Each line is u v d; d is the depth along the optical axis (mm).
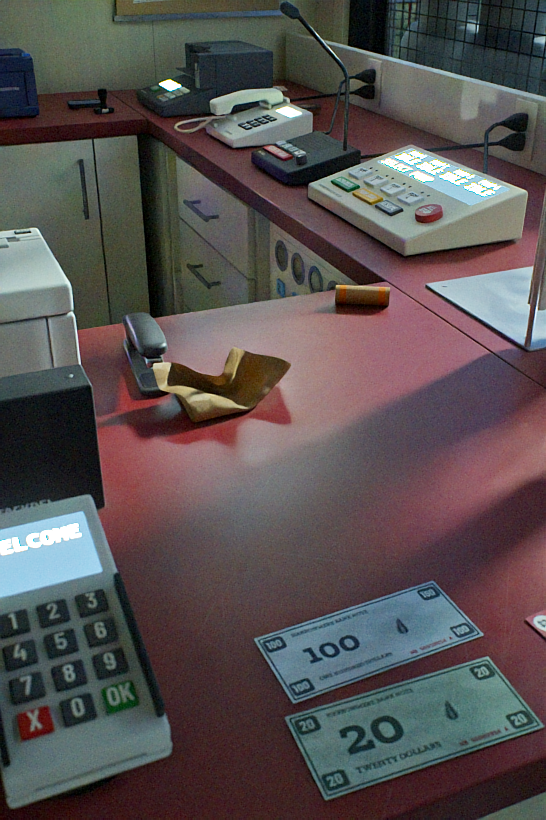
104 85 2681
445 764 550
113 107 2441
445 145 2038
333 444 882
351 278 1384
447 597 682
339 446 879
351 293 1186
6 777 428
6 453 724
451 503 793
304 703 592
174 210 2423
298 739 564
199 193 2085
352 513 780
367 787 535
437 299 1218
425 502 795
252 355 981
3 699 457
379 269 1322
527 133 1816
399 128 2202
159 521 769
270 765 549
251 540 746
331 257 1437
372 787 535
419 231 1361
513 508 787
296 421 922
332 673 614
